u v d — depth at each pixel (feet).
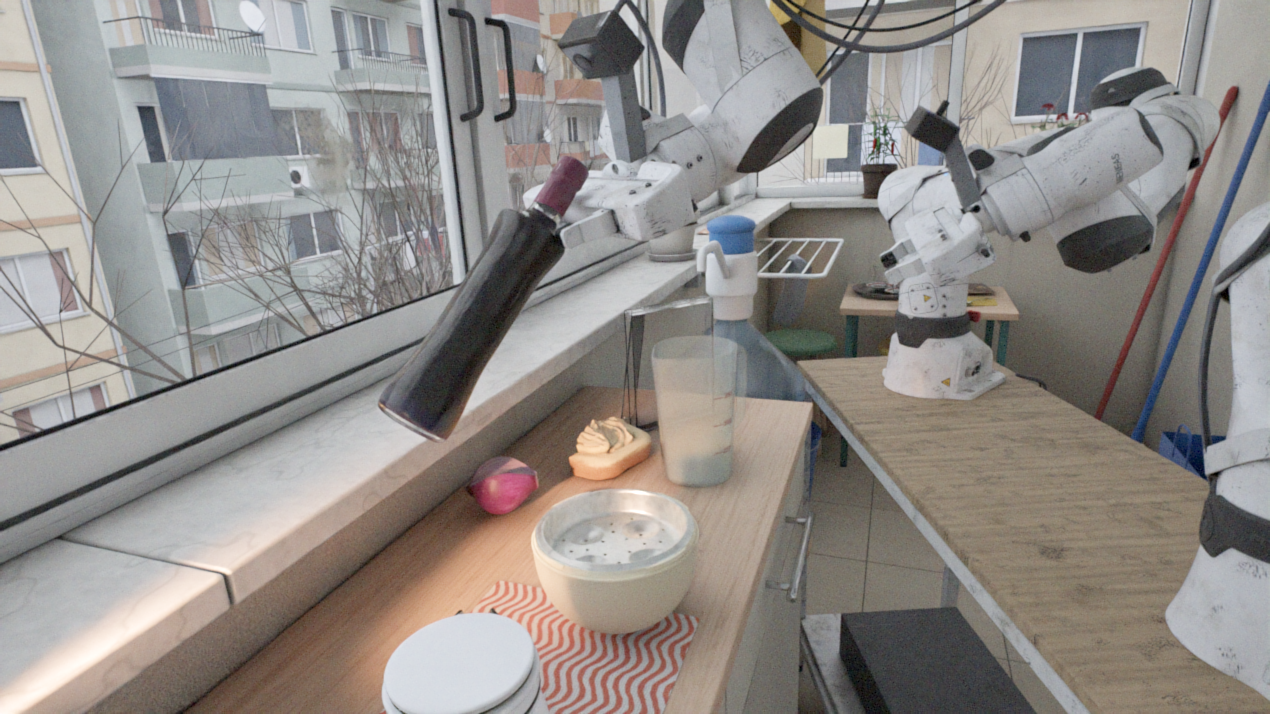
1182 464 6.280
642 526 2.255
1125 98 3.699
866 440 3.595
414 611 2.241
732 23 2.110
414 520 2.789
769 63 2.124
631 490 2.298
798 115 2.153
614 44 2.060
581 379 4.222
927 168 3.962
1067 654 2.092
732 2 2.126
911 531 7.396
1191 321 7.872
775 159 2.365
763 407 3.759
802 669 5.559
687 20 2.164
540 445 3.428
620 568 1.893
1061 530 2.720
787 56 2.146
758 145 2.223
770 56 2.129
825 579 6.683
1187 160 3.246
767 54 2.128
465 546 2.592
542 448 3.393
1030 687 5.291
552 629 2.119
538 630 2.118
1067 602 2.315
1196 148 3.317
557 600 1.988
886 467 3.337
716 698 1.850
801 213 9.825
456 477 3.046
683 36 2.194
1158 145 2.628
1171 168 3.201
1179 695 1.926
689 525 2.077
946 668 4.383
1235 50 7.238
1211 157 7.633
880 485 8.379
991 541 2.672
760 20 2.144
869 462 3.576
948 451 3.422
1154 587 2.367
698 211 5.324
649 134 2.288
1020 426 3.660
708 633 2.073
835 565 6.888
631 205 1.991
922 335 4.043
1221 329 7.146
